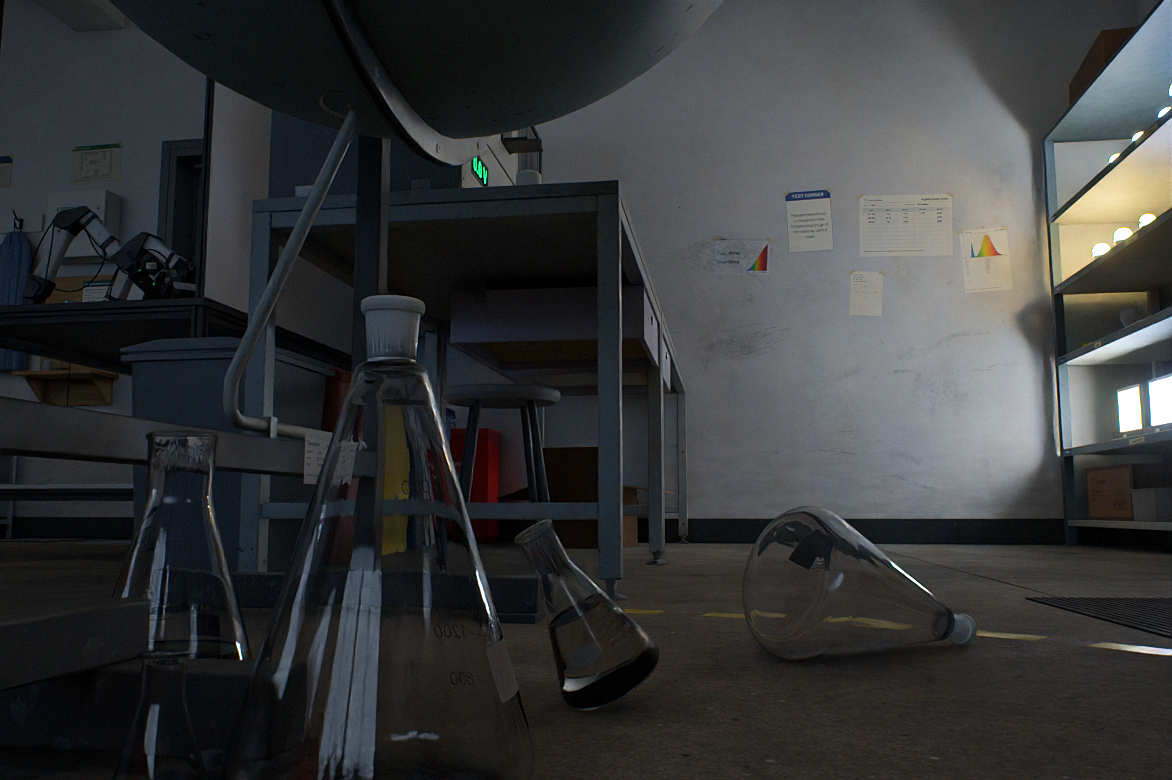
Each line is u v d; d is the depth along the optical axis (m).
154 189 5.078
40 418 0.721
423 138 1.090
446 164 1.200
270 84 1.039
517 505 1.702
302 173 1.882
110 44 5.226
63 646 0.540
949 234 4.401
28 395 5.054
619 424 1.686
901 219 4.443
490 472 4.419
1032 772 0.570
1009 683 0.862
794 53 4.616
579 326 2.316
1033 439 4.242
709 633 1.214
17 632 0.505
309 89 1.026
